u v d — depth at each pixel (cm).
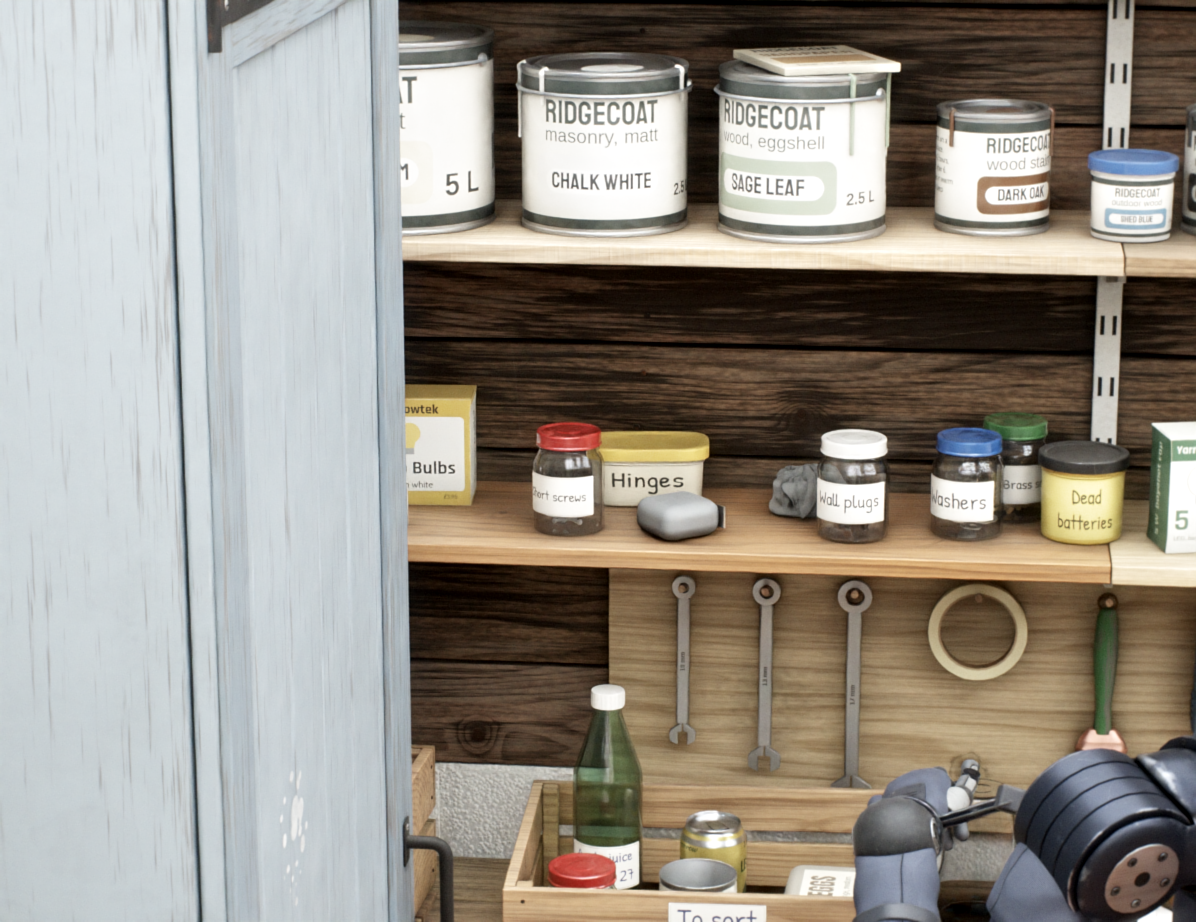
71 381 196.9
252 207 207.4
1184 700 318.1
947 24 304.9
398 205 257.3
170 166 193.4
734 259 287.8
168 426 196.9
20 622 201.6
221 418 196.9
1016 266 284.9
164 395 196.4
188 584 201.1
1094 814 221.7
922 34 305.4
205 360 196.0
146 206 193.3
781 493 307.3
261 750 214.9
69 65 191.6
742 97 287.8
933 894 256.0
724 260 287.9
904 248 287.3
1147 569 290.7
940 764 322.9
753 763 322.1
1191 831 223.3
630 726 325.8
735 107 289.5
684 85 294.2
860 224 290.7
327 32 230.3
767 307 314.2
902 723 322.2
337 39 234.2
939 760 322.8
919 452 316.4
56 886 206.2
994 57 305.1
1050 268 284.6
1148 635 316.8
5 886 206.6
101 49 191.1
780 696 323.0
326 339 233.3
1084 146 306.4
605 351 317.4
